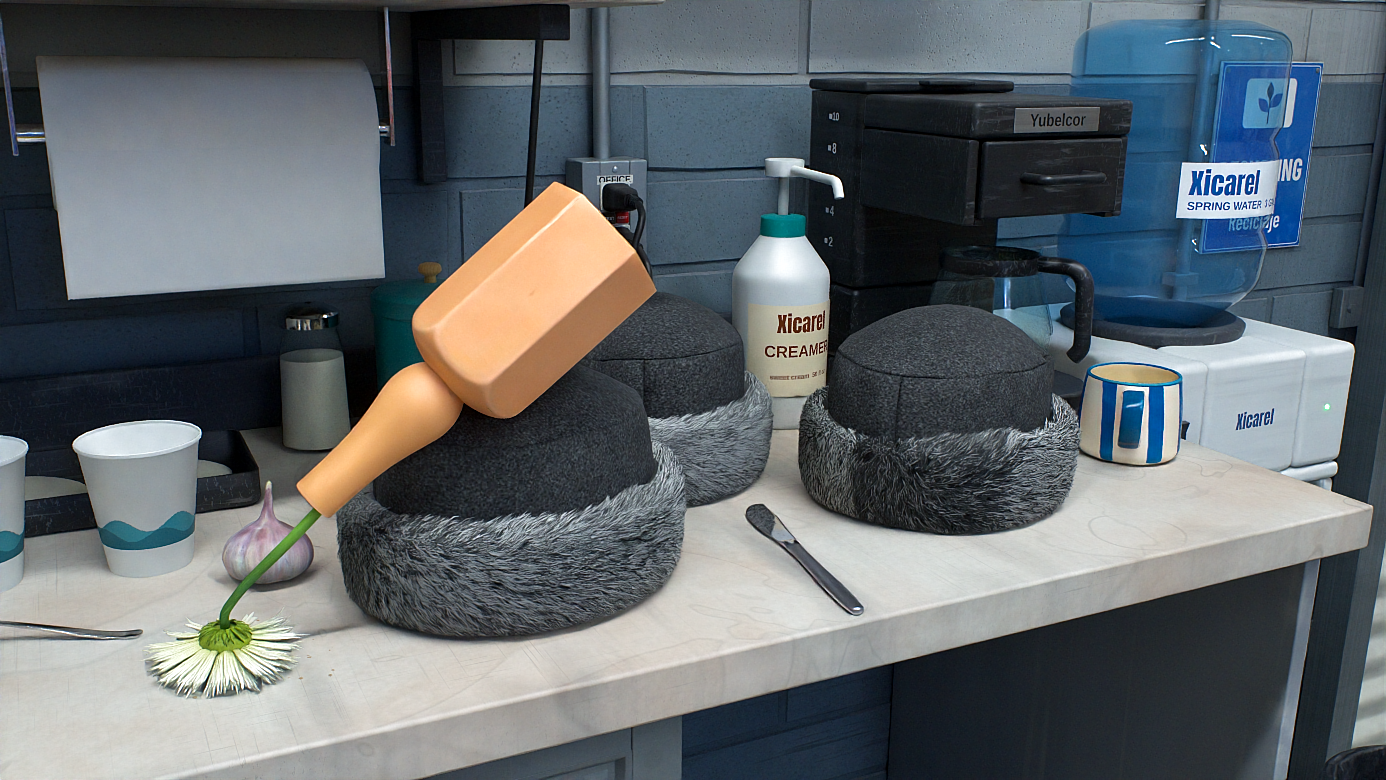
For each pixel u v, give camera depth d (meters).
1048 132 1.154
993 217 1.147
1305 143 1.803
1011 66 1.546
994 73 1.539
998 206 1.146
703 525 0.994
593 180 1.285
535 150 1.193
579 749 0.805
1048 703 1.422
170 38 1.124
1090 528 0.997
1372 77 1.847
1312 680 2.081
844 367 1.020
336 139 0.961
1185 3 1.651
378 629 0.812
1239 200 1.343
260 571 0.754
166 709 0.712
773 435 1.225
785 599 0.863
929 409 0.969
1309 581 1.106
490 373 0.733
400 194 1.251
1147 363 1.314
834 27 1.423
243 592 0.755
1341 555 2.007
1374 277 1.904
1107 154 1.190
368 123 0.969
